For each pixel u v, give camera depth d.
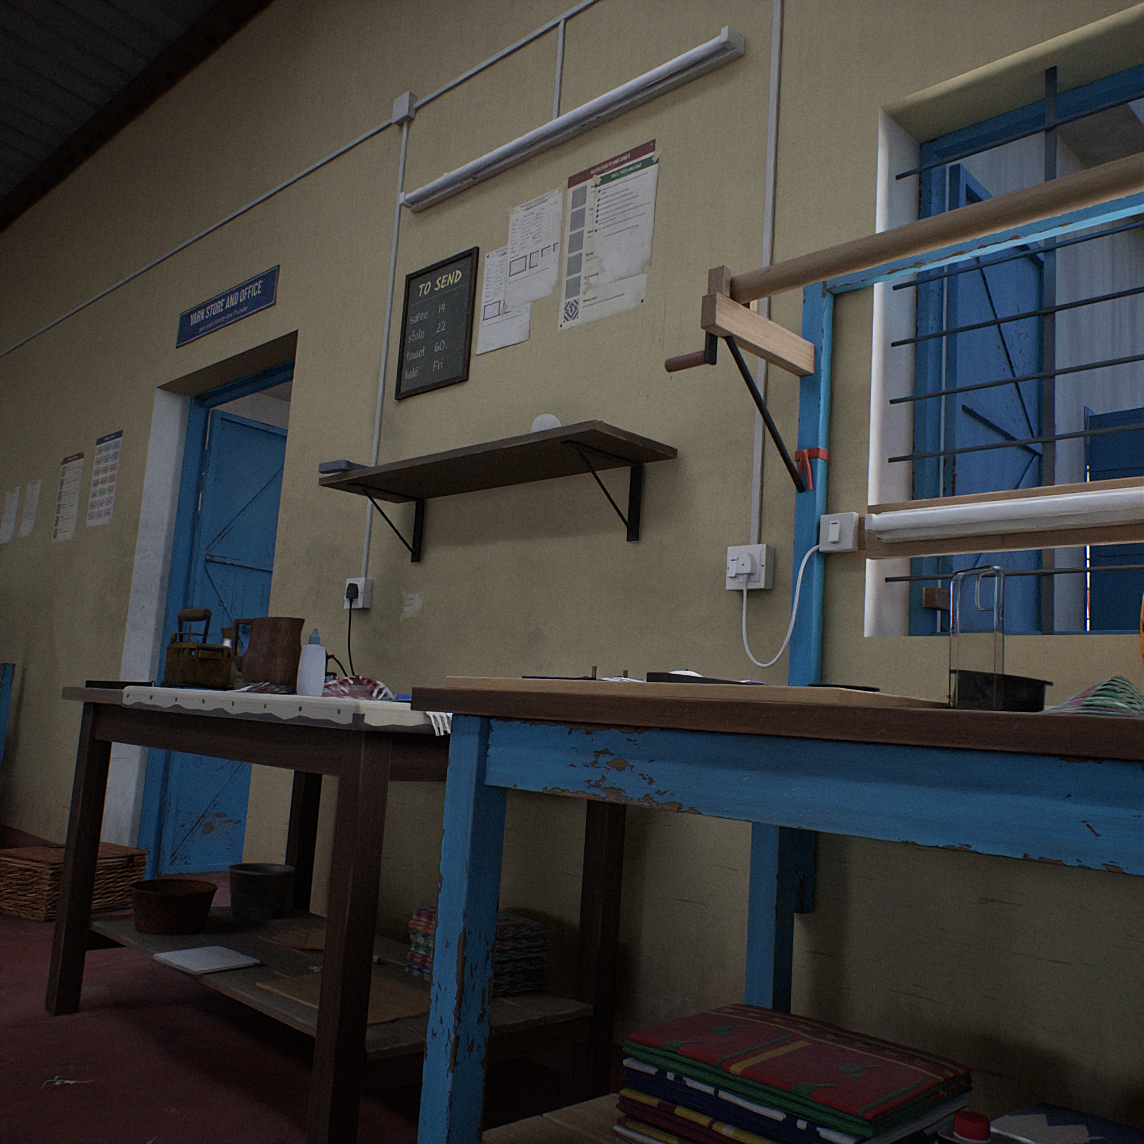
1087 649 1.678
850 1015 1.871
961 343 2.183
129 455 4.573
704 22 2.481
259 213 4.011
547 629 2.563
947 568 2.112
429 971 2.207
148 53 4.690
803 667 1.983
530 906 2.469
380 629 3.058
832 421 2.074
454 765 1.407
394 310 3.249
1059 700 1.697
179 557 4.472
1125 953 1.578
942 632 2.069
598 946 2.123
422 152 3.265
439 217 3.147
